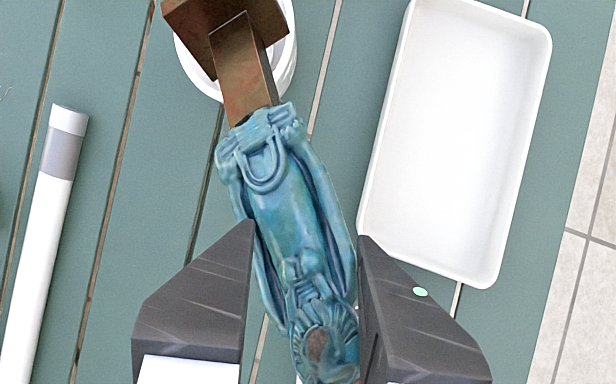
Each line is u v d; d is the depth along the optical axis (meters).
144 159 0.403
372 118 0.399
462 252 0.397
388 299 0.152
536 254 0.399
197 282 0.144
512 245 0.399
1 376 0.386
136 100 0.402
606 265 1.114
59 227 0.391
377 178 0.397
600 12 0.394
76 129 0.384
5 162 0.406
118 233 0.405
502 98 0.394
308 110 0.400
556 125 0.397
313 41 0.399
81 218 0.405
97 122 0.403
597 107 1.107
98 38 0.402
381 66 0.398
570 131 0.396
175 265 0.405
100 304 0.407
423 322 0.145
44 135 0.404
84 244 0.406
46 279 0.391
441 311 0.152
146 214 0.404
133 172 0.404
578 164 0.397
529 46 0.388
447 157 0.396
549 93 0.396
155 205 0.404
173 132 0.402
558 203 0.398
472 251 0.397
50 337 0.408
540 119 0.397
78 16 0.402
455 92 0.394
